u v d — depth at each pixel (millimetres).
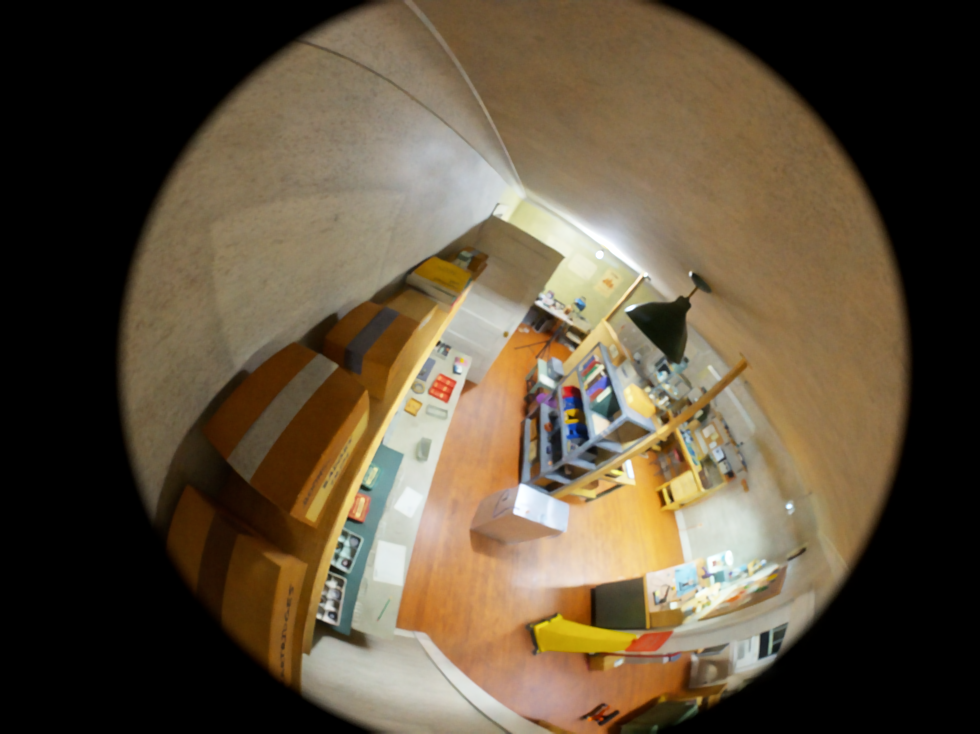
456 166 606
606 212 900
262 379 219
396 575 719
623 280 4932
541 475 2078
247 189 88
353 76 80
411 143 323
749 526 1858
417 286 839
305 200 195
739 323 663
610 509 2763
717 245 334
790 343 305
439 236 951
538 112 269
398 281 793
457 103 290
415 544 1483
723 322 954
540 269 2236
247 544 92
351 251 403
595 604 1548
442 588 1290
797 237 102
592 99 159
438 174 541
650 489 3487
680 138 139
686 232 420
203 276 85
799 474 1415
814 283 117
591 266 4826
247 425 170
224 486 156
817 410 289
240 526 114
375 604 553
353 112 142
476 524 1753
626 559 2210
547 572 1771
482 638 1031
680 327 742
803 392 361
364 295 581
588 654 1018
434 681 293
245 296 173
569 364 3528
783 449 1935
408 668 348
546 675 792
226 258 112
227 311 146
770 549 1260
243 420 168
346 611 355
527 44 79
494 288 2408
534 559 1840
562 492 2284
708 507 2772
